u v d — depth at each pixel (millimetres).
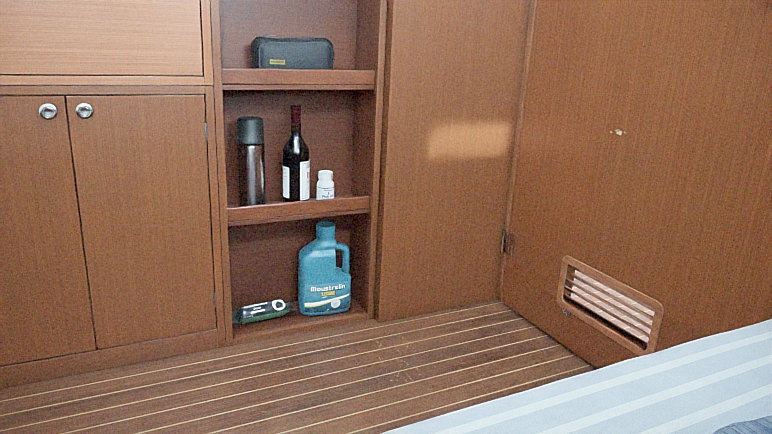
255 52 1436
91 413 1262
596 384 529
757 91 1070
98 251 1333
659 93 1265
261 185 1537
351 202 1617
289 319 1694
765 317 1095
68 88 1208
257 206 1497
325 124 1677
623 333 1446
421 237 1698
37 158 1221
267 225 1691
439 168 1652
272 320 1684
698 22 1165
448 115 1612
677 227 1255
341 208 1608
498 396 1395
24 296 1291
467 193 1725
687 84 1201
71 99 1216
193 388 1369
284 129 1627
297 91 1611
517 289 1801
